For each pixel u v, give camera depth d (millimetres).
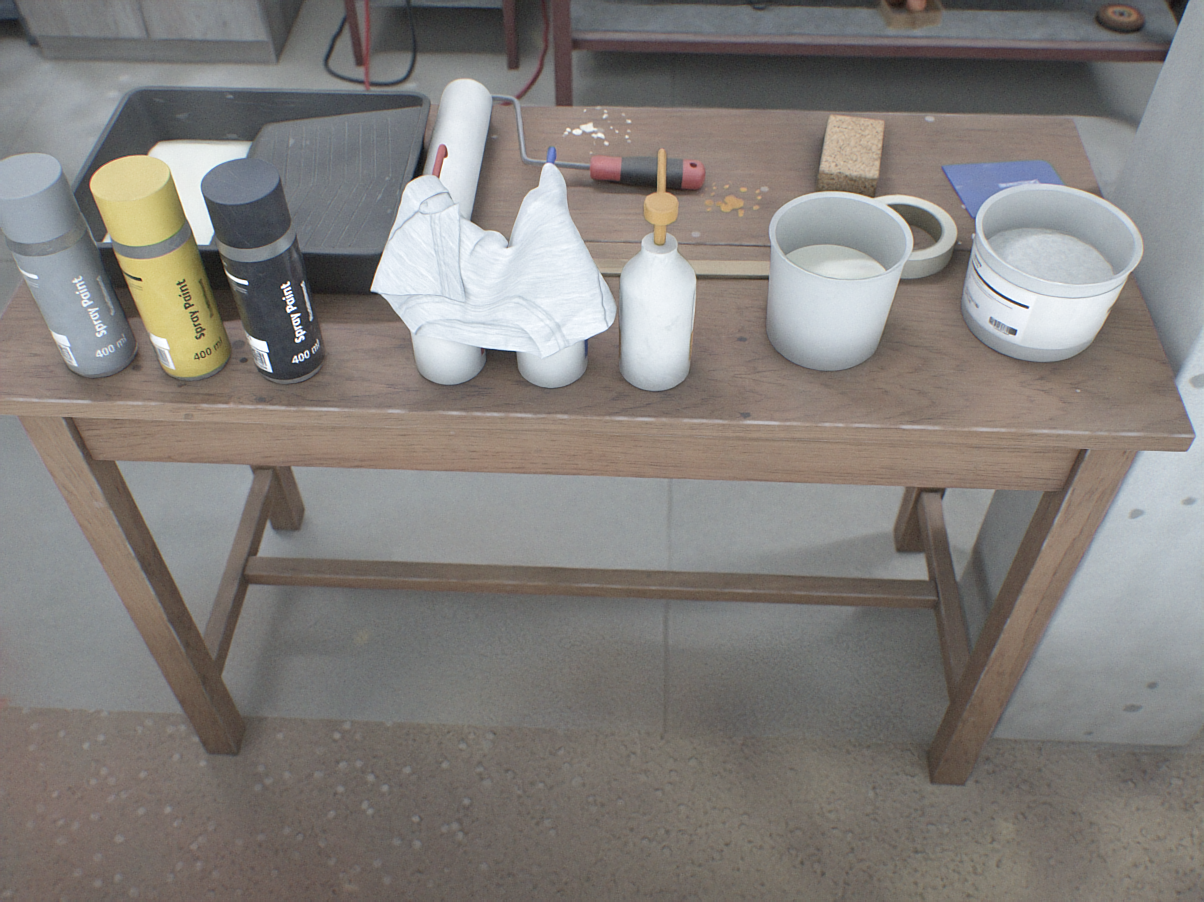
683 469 1150
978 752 1538
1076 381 1068
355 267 1117
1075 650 1475
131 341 1082
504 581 1658
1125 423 1034
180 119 1303
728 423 1040
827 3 2636
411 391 1064
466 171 1204
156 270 973
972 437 1039
